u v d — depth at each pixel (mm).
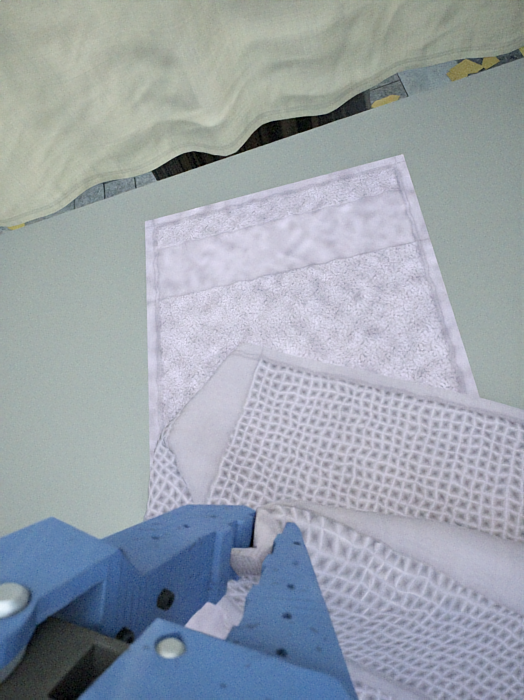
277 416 270
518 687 184
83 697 56
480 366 262
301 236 317
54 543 80
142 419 299
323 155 343
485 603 166
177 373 300
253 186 348
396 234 300
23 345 343
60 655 67
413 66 352
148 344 314
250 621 83
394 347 273
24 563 74
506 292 274
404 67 353
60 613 84
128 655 63
